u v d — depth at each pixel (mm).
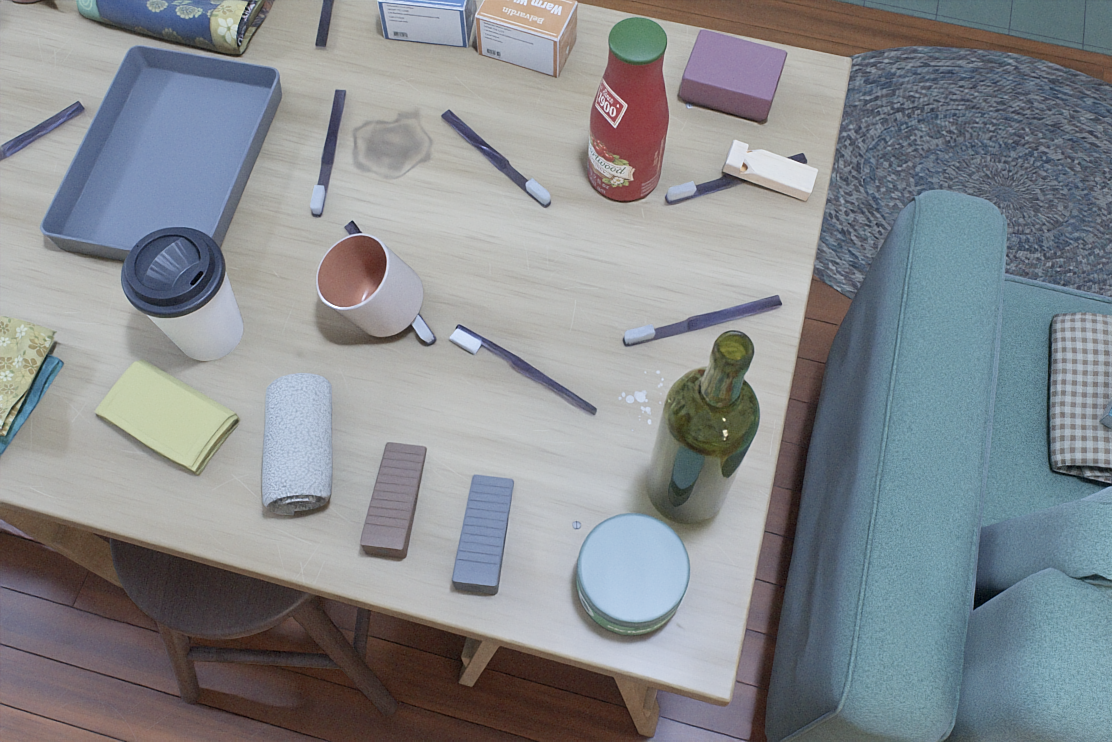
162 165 1162
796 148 1175
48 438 1026
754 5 2250
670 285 1099
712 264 1110
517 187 1153
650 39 972
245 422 1033
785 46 1239
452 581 965
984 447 1184
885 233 1996
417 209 1141
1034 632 940
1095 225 2004
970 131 2100
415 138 1181
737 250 1117
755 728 1614
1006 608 999
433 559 974
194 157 1166
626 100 1011
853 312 1505
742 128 1187
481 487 996
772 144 1177
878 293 1350
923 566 1112
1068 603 937
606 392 1046
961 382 1205
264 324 1080
